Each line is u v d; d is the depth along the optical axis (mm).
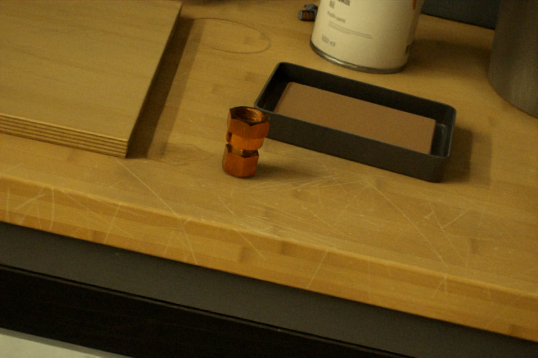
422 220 820
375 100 973
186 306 808
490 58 1092
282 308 798
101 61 918
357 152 877
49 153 799
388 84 1038
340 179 852
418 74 1075
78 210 766
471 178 898
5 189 765
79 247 793
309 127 877
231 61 1012
